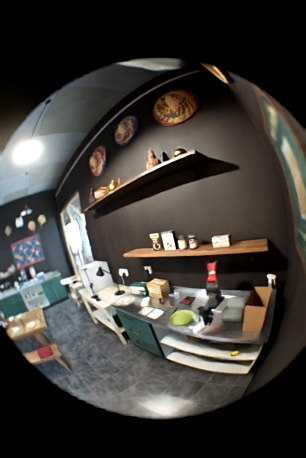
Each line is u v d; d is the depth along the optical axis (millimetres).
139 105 1298
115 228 2132
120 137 1525
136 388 916
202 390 746
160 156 1374
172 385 942
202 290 1454
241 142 864
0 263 2155
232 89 428
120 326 2009
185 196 1338
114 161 1816
